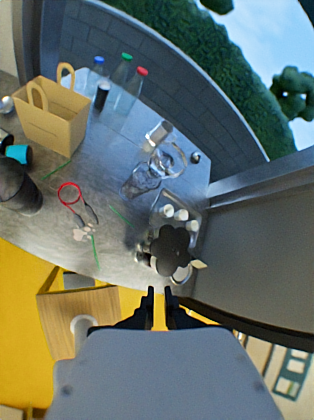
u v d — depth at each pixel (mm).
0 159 177
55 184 393
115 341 56
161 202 618
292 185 431
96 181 477
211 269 613
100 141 514
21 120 271
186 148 820
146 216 562
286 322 246
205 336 59
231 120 1455
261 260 435
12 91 311
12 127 318
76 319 427
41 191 364
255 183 561
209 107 1414
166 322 103
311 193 351
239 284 460
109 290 549
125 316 1229
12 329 605
